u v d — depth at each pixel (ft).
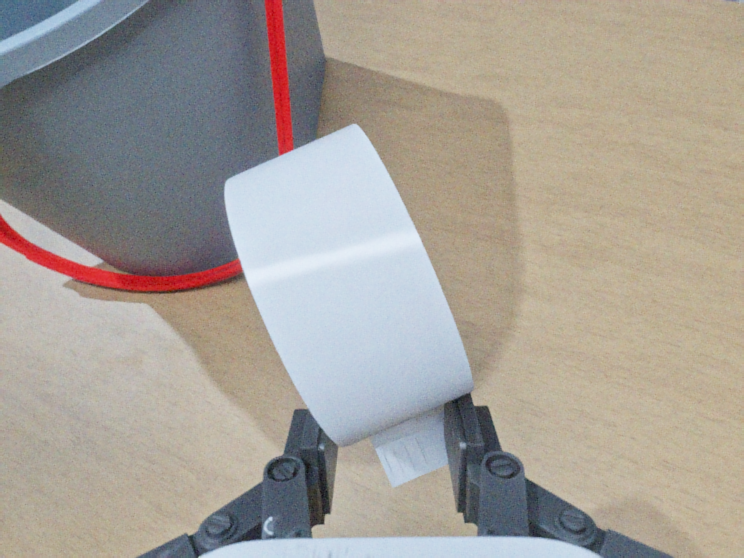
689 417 1.158
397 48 1.834
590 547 0.411
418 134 1.644
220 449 1.294
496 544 0.366
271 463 0.481
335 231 0.409
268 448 1.276
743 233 1.328
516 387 1.247
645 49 1.653
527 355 1.277
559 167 1.506
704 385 1.182
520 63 1.710
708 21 1.663
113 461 1.324
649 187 1.430
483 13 1.845
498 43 1.767
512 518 0.412
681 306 1.271
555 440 1.180
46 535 1.267
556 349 1.272
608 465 1.141
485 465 0.467
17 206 1.184
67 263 1.535
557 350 1.271
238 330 1.435
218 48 1.020
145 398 1.388
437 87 1.721
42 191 1.068
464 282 1.391
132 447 1.332
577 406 1.206
